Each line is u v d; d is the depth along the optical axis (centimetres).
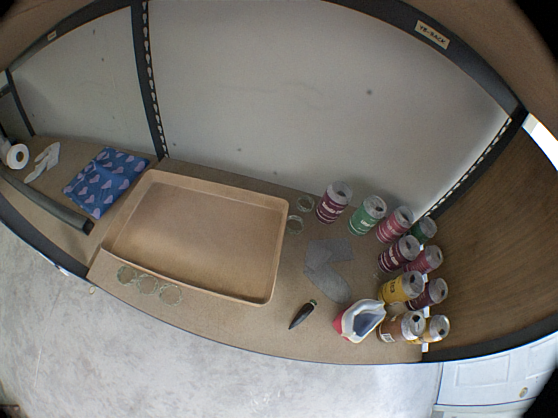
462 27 9.4
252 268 44.6
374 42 26.8
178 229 47.4
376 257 50.5
